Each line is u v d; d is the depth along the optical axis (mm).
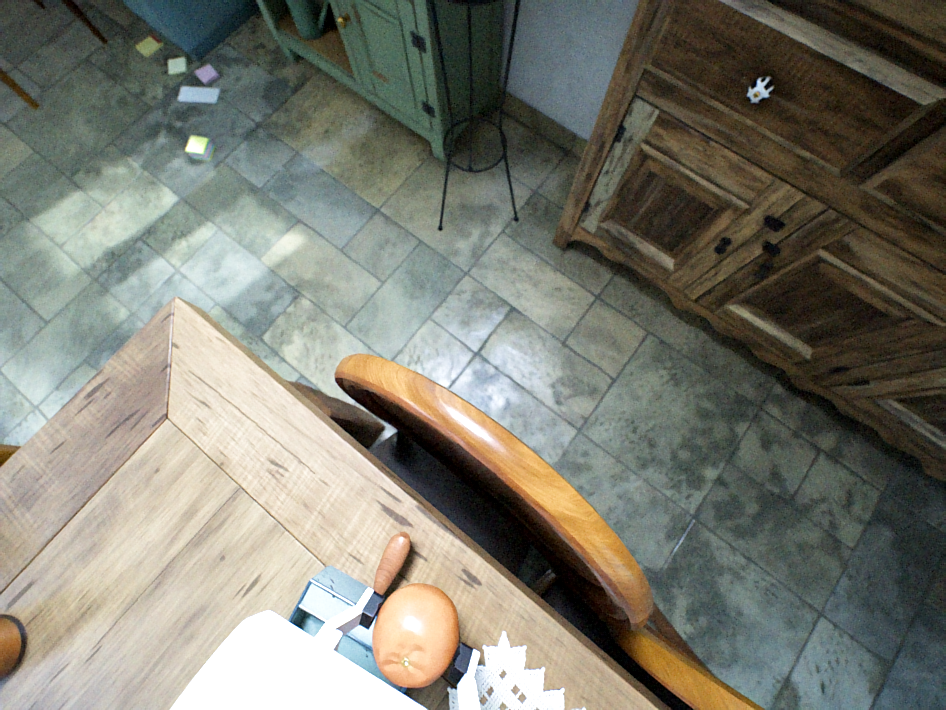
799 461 1153
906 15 430
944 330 708
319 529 396
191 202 1395
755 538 1106
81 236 1369
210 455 416
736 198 758
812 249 746
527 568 1097
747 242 827
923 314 702
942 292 659
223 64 1541
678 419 1188
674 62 624
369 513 399
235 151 1444
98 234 1370
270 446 417
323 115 1476
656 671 343
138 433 422
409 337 1263
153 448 419
